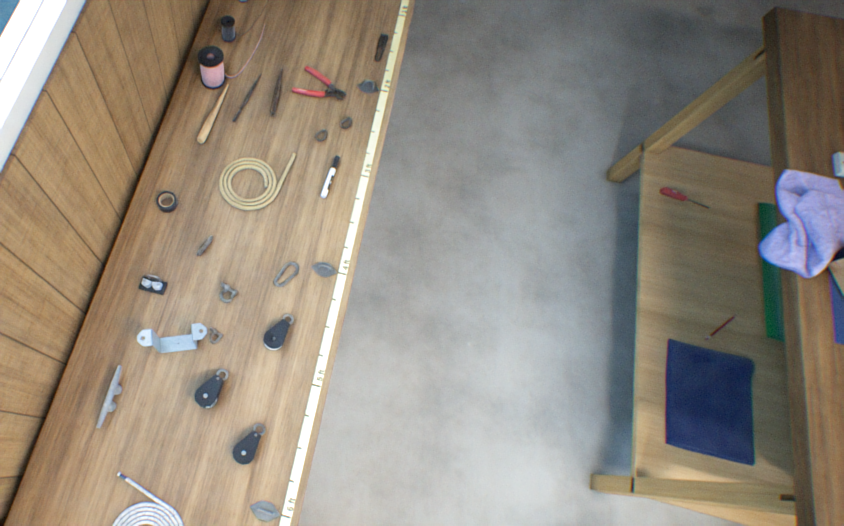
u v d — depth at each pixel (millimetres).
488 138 2274
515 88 2362
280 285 1190
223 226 1248
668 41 2449
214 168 1301
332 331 1160
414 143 2266
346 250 1225
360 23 1455
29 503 1045
